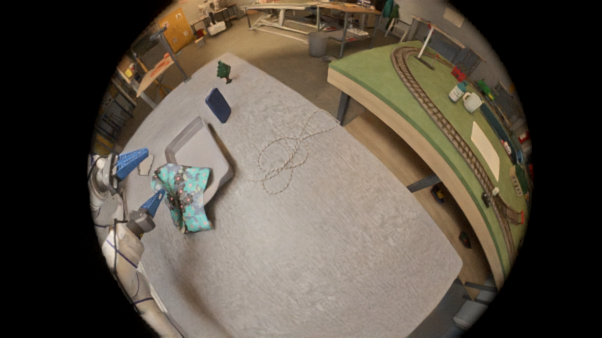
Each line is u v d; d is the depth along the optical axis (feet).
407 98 1.547
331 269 1.211
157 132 1.798
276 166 1.539
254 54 6.269
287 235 1.320
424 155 1.599
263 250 1.269
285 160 1.560
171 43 7.528
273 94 1.891
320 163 1.546
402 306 1.011
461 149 1.278
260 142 1.635
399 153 3.462
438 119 1.405
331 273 1.198
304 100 1.837
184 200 1.183
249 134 1.675
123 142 4.869
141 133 1.847
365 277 1.170
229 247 1.266
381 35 7.736
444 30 4.133
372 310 1.033
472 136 1.405
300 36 7.005
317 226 1.346
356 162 1.548
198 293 1.047
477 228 1.217
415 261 1.186
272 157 1.572
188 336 0.722
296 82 5.206
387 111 1.659
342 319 1.014
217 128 1.726
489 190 1.078
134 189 1.438
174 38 7.306
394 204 1.398
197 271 1.146
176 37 7.408
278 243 1.294
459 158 1.276
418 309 0.963
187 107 1.928
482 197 1.079
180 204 1.168
